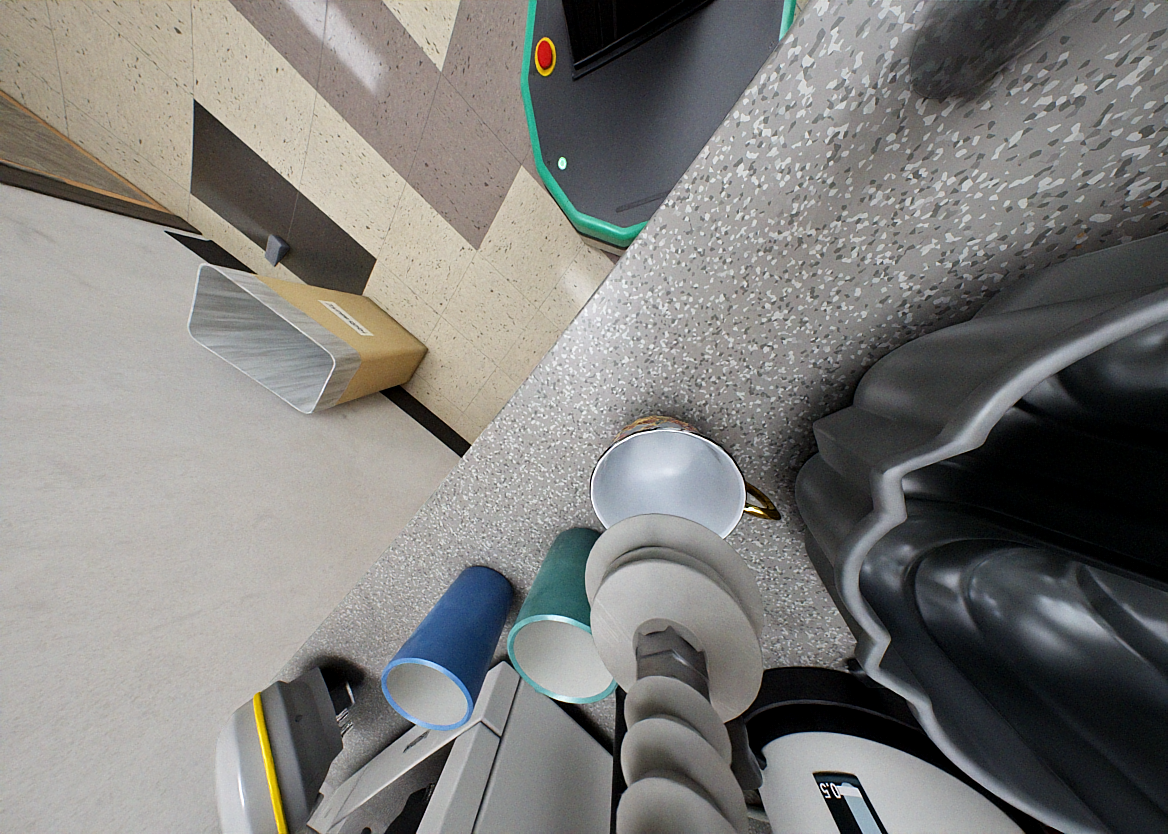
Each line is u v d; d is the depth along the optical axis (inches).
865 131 5.97
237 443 32.17
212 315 35.59
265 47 39.34
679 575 2.34
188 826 19.95
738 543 9.53
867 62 5.74
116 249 40.09
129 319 35.15
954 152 5.92
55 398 28.11
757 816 13.42
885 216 6.28
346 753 19.93
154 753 20.51
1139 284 4.32
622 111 26.33
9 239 35.04
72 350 30.88
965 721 6.27
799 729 9.99
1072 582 7.66
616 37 24.40
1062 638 7.79
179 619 23.45
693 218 6.79
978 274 6.38
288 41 38.62
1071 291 4.81
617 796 9.33
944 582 8.18
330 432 38.78
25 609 21.48
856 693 9.92
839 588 5.16
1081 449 5.92
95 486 25.71
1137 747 6.83
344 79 38.52
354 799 16.36
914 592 8.34
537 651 8.83
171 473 28.13
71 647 21.28
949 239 6.27
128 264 39.53
